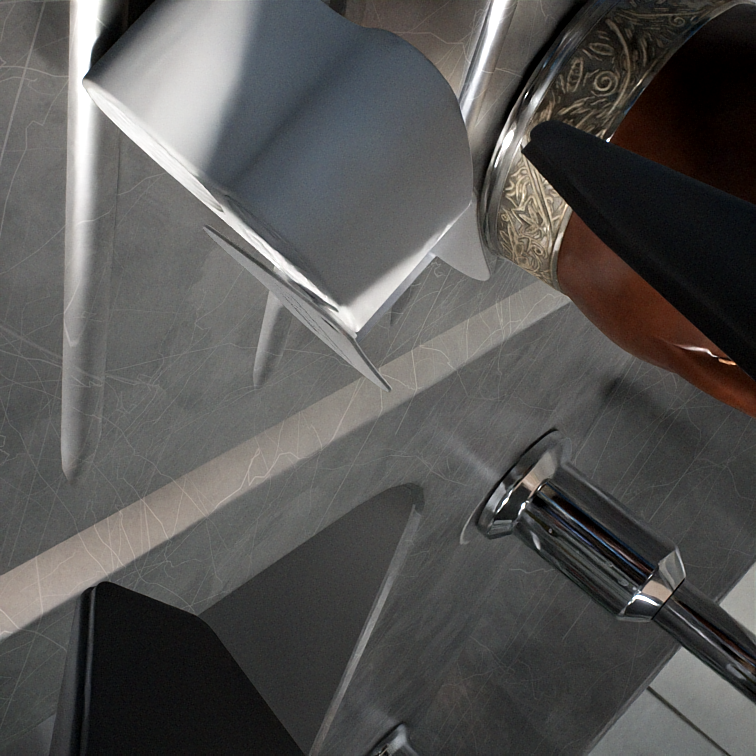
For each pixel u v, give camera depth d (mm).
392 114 93
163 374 165
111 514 181
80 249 128
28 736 670
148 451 177
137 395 163
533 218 206
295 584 400
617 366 423
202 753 71
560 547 383
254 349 184
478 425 312
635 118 185
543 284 289
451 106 97
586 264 200
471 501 371
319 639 405
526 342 295
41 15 104
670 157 179
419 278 214
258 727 78
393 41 94
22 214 119
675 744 530
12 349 133
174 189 138
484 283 254
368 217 98
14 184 115
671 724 526
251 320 176
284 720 458
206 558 212
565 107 192
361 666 407
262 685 458
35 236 123
